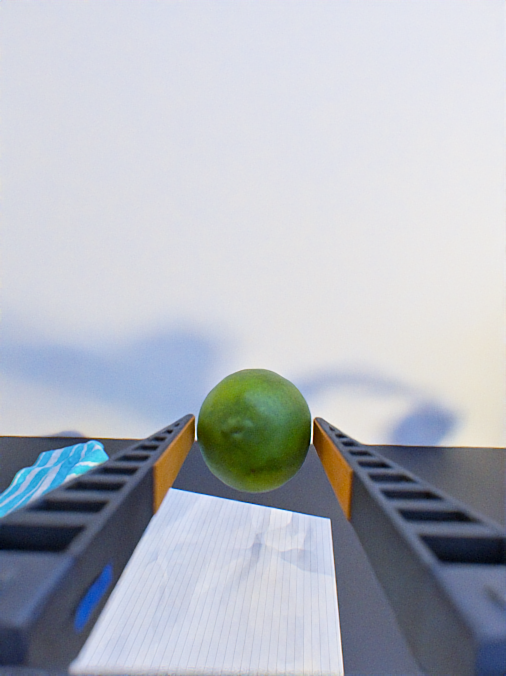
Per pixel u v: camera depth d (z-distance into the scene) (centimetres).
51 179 32.4
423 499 7.9
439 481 39.9
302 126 30.2
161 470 9.7
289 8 26.6
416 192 32.5
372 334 39.4
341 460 10.0
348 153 31.1
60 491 7.4
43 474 37.9
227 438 12.5
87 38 27.6
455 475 41.0
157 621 24.4
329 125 30.1
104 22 27.2
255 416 12.6
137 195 33.0
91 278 36.8
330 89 28.9
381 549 7.0
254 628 24.1
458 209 33.1
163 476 9.9
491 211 33.2
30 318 39.1
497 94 28.9
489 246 34.7
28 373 42.6
